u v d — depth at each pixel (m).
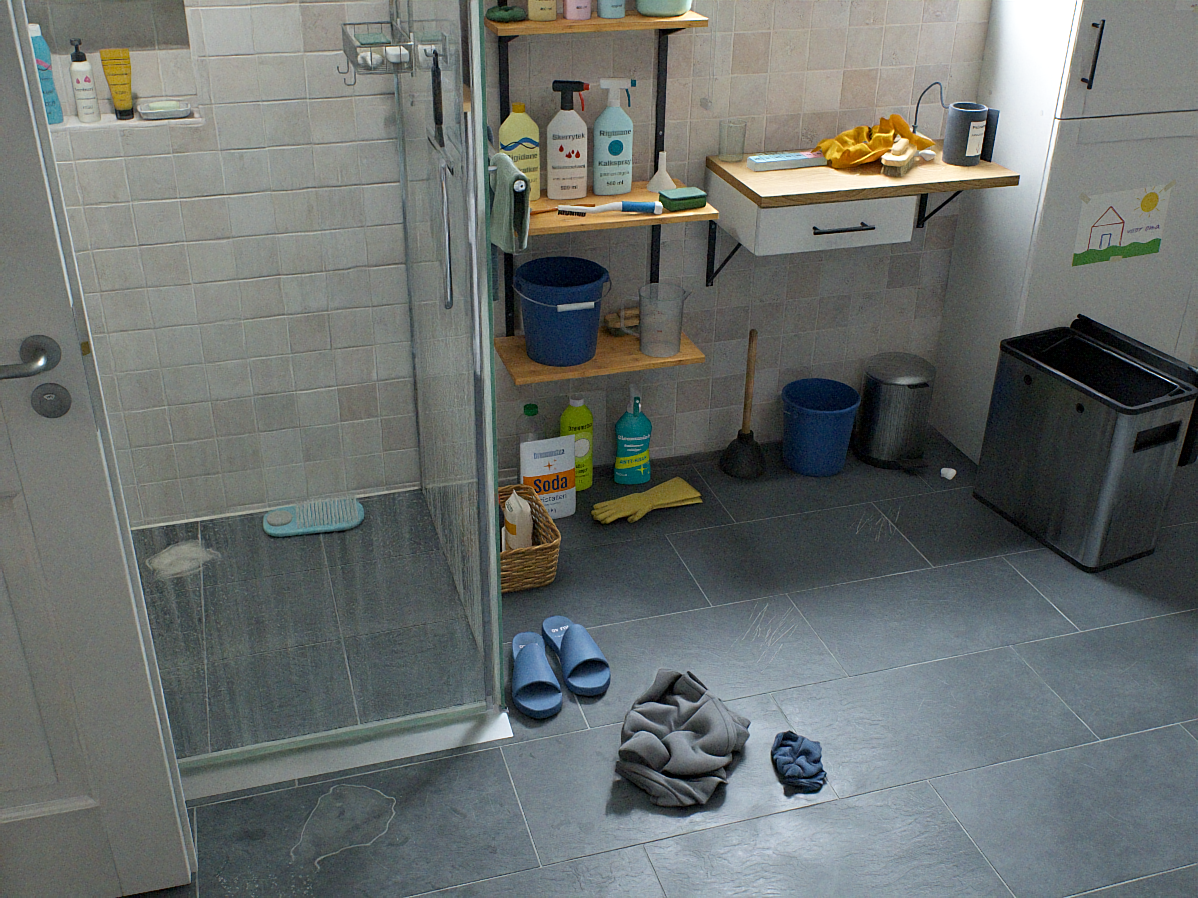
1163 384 3.051
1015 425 3.220
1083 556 3.102
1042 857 2.289
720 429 3.620
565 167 2.985
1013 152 3.228
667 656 2.795
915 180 3.027
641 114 3.098
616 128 2.983
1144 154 3.163
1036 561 3.150
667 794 2.383
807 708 2.646
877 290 3.554
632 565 3.113
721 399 3.572
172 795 2.096
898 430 3.496
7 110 1.531
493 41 2.908
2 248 1.607
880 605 2.976
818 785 2.436
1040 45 3.068
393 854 2.278
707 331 3.451
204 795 2.401
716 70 3.102
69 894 2.137
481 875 2.237
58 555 1.832
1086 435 3.009
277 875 2.232
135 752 2.033
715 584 3.045
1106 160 3.138
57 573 1.845
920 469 3.559
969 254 3.482
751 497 3.411
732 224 3.090
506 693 2.678
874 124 3.301
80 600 1.876
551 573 3.069
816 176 3.048
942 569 3.113
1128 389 3.149
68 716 1.977
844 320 3.568
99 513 1.817
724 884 2.225
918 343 3.685
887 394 3.454
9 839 2.050
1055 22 3.003
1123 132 3.109
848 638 2.861
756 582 3.054
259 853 2.277
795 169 3.099
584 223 2.868
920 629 2.894
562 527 3.266
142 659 1.953
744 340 3.500
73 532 1.820
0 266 1.617
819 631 2.883
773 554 3.164
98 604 1.887
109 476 1.821
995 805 2.404
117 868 2.138
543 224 2.859
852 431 3.759
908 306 3.611
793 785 2.439
